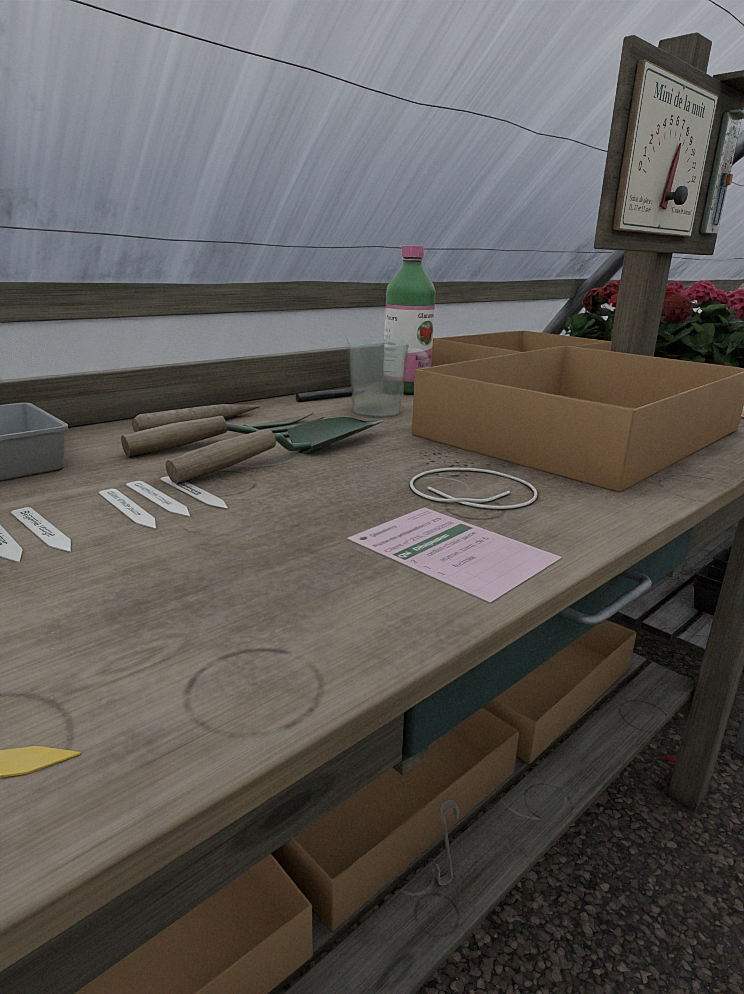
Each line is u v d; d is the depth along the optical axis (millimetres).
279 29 879
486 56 1091
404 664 378
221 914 818
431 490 657
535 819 975
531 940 1068
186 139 967
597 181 1677
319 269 1421
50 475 672
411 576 482
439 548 528
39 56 770
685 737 1305
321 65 962
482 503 630
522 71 1166
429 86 1092
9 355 1172
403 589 463
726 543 2007
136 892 331
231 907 827
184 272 1213
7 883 242
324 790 420
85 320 1189
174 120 929
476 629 416
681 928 1094
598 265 2208
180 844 275
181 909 358
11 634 396
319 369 1112
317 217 1262
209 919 811
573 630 622
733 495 710
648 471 715
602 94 1340
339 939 1060
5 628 402
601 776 1060
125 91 856
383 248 1467
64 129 865
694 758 1301
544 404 709
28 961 297
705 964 1039
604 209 1030
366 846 918
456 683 493
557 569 500
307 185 1174
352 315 1663
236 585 462
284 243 1279
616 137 991
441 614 432
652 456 711
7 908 232
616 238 1069
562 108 1323
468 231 1584
